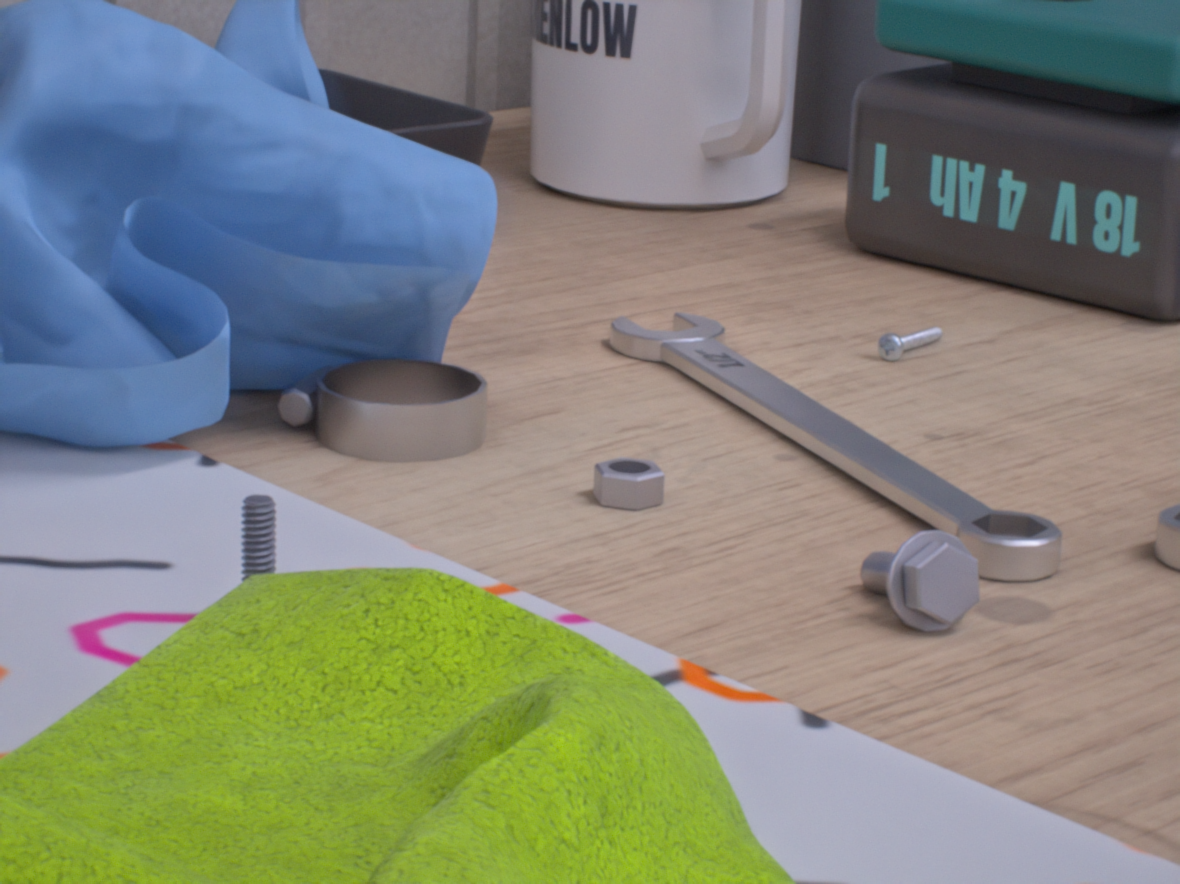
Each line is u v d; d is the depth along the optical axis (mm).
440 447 598
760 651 501
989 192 754
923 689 486
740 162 834
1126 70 722
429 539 551
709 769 424
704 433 624
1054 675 494
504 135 933
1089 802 442
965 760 457
